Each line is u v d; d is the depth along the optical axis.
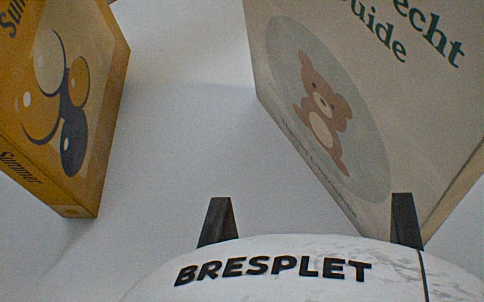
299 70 0.218
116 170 0.298
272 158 0.294
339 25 0.162
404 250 0.079
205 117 0.309
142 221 0.283
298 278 0.071
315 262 0.074
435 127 0.143
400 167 0.179
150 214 0.285
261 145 0.298
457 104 0.128
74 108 0.255
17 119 0.205
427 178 0.165
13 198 0.296
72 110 0.253
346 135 0.209
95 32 0.279
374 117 0.176
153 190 0.291
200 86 0.320
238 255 0.079
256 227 0.277
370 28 0.146
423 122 0.148
